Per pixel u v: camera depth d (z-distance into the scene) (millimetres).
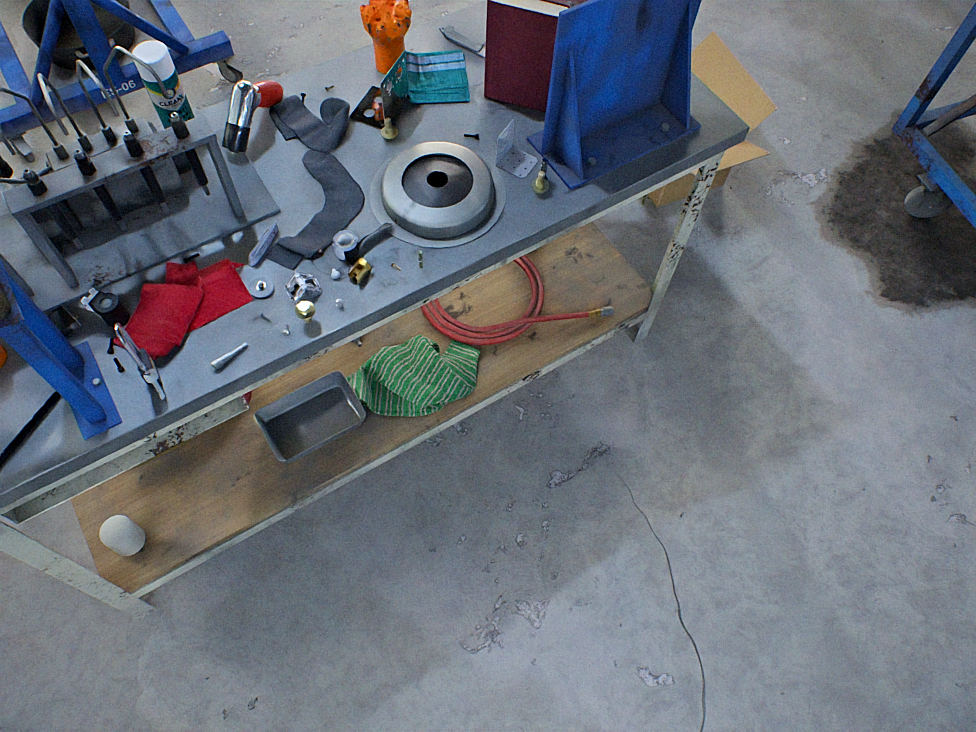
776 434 2159
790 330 2325
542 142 1468
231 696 1803
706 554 1992
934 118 2461
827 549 2006
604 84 1421
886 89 2835
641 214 2524
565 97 1372
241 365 1265
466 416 2004
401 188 1405
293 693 1809
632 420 2169
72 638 1855
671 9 1356
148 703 1791
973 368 2277
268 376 1337
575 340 2057
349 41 2886
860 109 2782
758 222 2521
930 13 3048
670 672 1853
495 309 2097
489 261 1402
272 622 1884
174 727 1769
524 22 1391
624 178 1479
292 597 1914
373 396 1952
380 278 1354
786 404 2205
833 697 1835
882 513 2057
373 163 1481
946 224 2537
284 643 1862
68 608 1888
